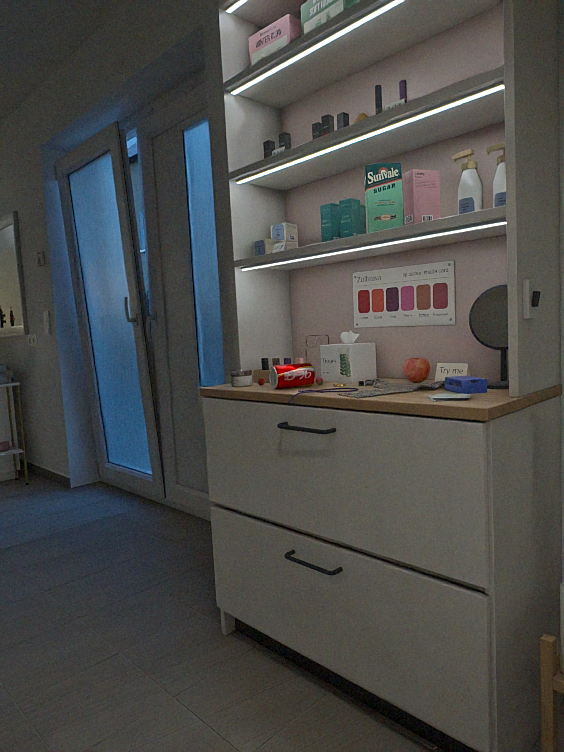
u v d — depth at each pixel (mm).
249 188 1717
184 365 2754
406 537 1139
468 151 1226
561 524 1289
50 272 3365
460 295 1409
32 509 3080
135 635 1725
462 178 1234
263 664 1540
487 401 1059
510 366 1092
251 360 1742
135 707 1390
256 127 1731
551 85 1168
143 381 2950
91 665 1579
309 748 1224
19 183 3584
